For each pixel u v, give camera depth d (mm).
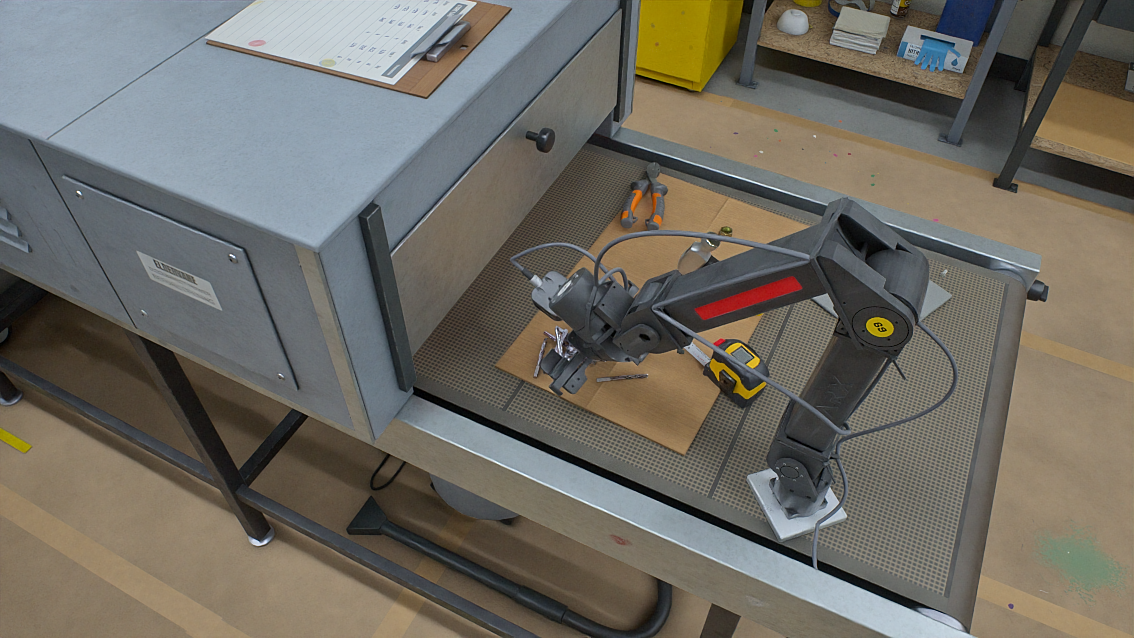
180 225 892
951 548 984
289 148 884
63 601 1787
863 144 2954
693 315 836
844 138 2976
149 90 957
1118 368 2276
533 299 991
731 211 1384
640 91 3156
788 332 1212
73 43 1028
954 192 2782
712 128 3002
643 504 1006
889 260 732
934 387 1148
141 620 1764
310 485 1997
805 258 695
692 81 3090
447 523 1935
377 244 878
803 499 965
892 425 938
